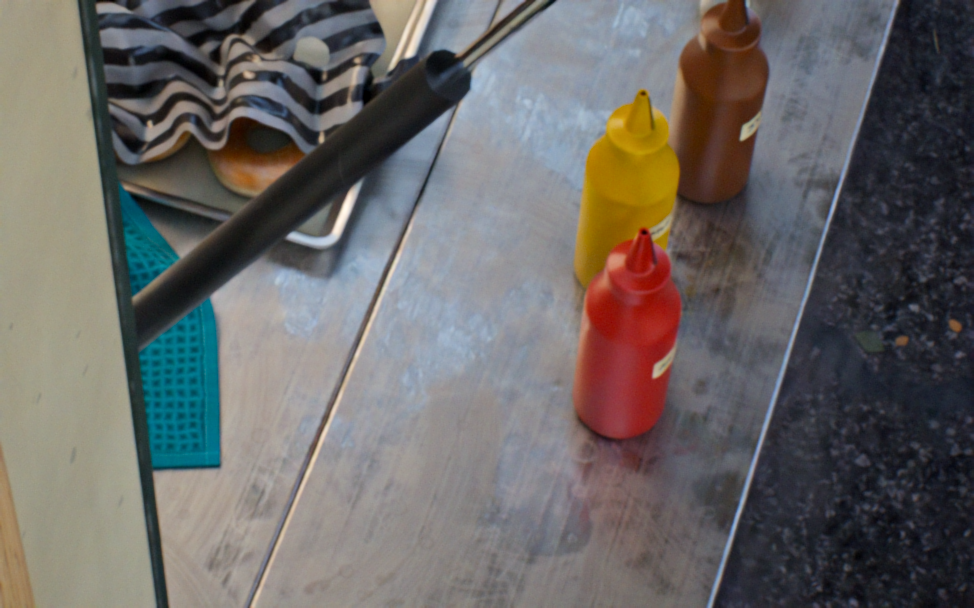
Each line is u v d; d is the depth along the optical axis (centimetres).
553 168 194.1
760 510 281.6
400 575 175.8
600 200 178.6
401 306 187.5
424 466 180.4
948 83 313.0
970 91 312.4
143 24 191.1
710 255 189.9
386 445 181.2
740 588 276.5
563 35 200.9
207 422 181.9
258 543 177.1
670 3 202.7
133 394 114.8
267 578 175.7
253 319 186.8
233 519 178.1
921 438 286.5
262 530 177.6
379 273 189.0
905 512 281.5
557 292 188.1
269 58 193.9
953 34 317.1
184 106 188.6
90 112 98.1
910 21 318.2
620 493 179.2
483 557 176.5
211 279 115.9
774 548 279.1
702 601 174.8
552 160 194.5
